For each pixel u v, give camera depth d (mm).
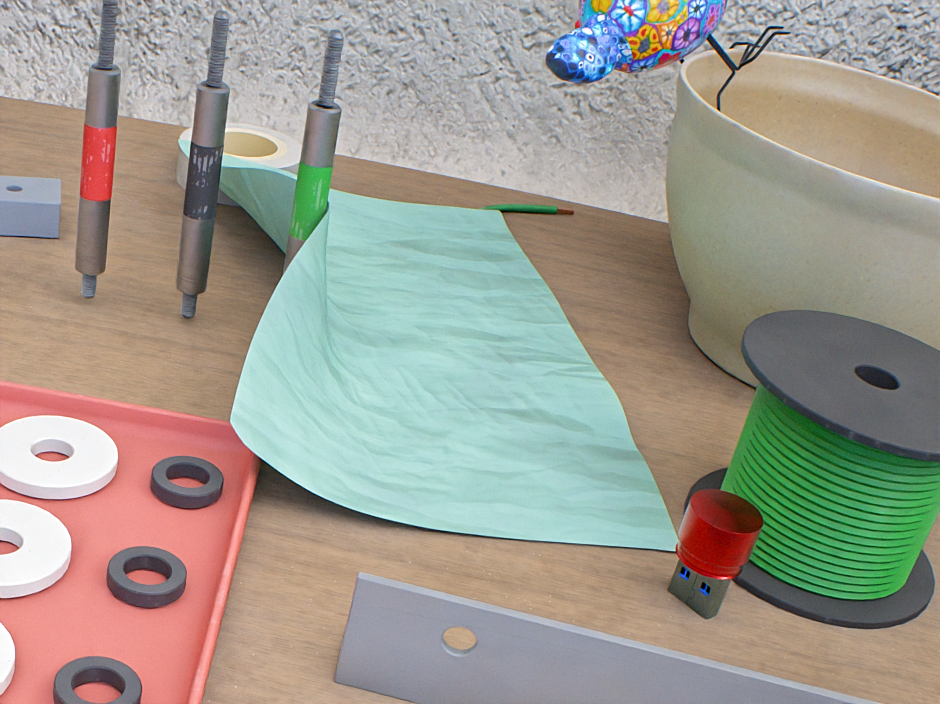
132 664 386
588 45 540
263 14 712
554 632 362
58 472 445
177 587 405
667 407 535
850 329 453
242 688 387
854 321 459
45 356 521
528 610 425
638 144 700
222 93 488
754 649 420
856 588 436
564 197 727
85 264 539
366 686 389
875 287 482
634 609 430
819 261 486
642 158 703
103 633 396
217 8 716
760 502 442
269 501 459
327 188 501
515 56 691
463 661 375
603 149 706
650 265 642
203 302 566
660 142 696
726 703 358
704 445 514
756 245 501
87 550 425
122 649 391
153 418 475
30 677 379
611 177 714
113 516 440
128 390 507
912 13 624
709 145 506
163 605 405
